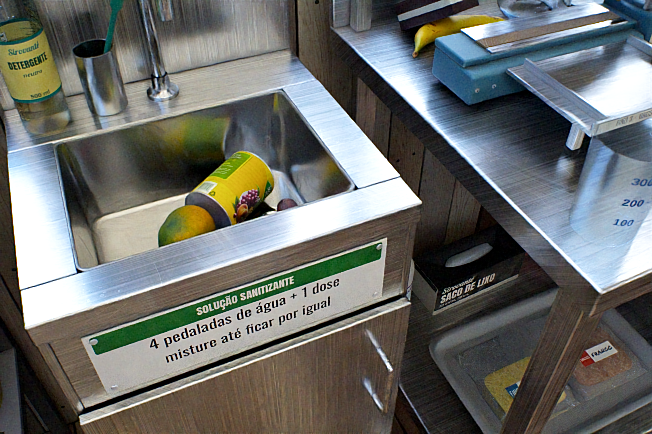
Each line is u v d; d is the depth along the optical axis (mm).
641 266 564
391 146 1244
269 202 859
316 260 656
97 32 785
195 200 776
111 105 780
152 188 843
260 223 637
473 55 738
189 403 702
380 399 905
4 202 952
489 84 741
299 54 1011
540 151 697
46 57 706
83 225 751
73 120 781
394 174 697
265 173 814
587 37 793
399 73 828
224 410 743
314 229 631
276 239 620
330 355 764
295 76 861
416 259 1309
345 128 766
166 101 813
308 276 666
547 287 1367
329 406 851
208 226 731
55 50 776
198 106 804
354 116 1004
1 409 945
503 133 723
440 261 1305
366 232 654
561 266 583
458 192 1439
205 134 831
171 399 682
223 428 769
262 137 872
